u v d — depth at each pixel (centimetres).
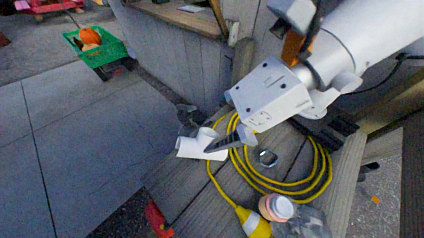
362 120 44.6
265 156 41.2
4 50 287.4
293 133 46.4
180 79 152.8
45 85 209.0
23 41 316.5
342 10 12.4
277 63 16.5
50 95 194.1
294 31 12.5
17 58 264.2
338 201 33.7
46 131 154.7
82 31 196.2
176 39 110.9
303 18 10.2
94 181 120.4
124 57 215.6
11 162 131.8
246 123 17.6
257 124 18.4
